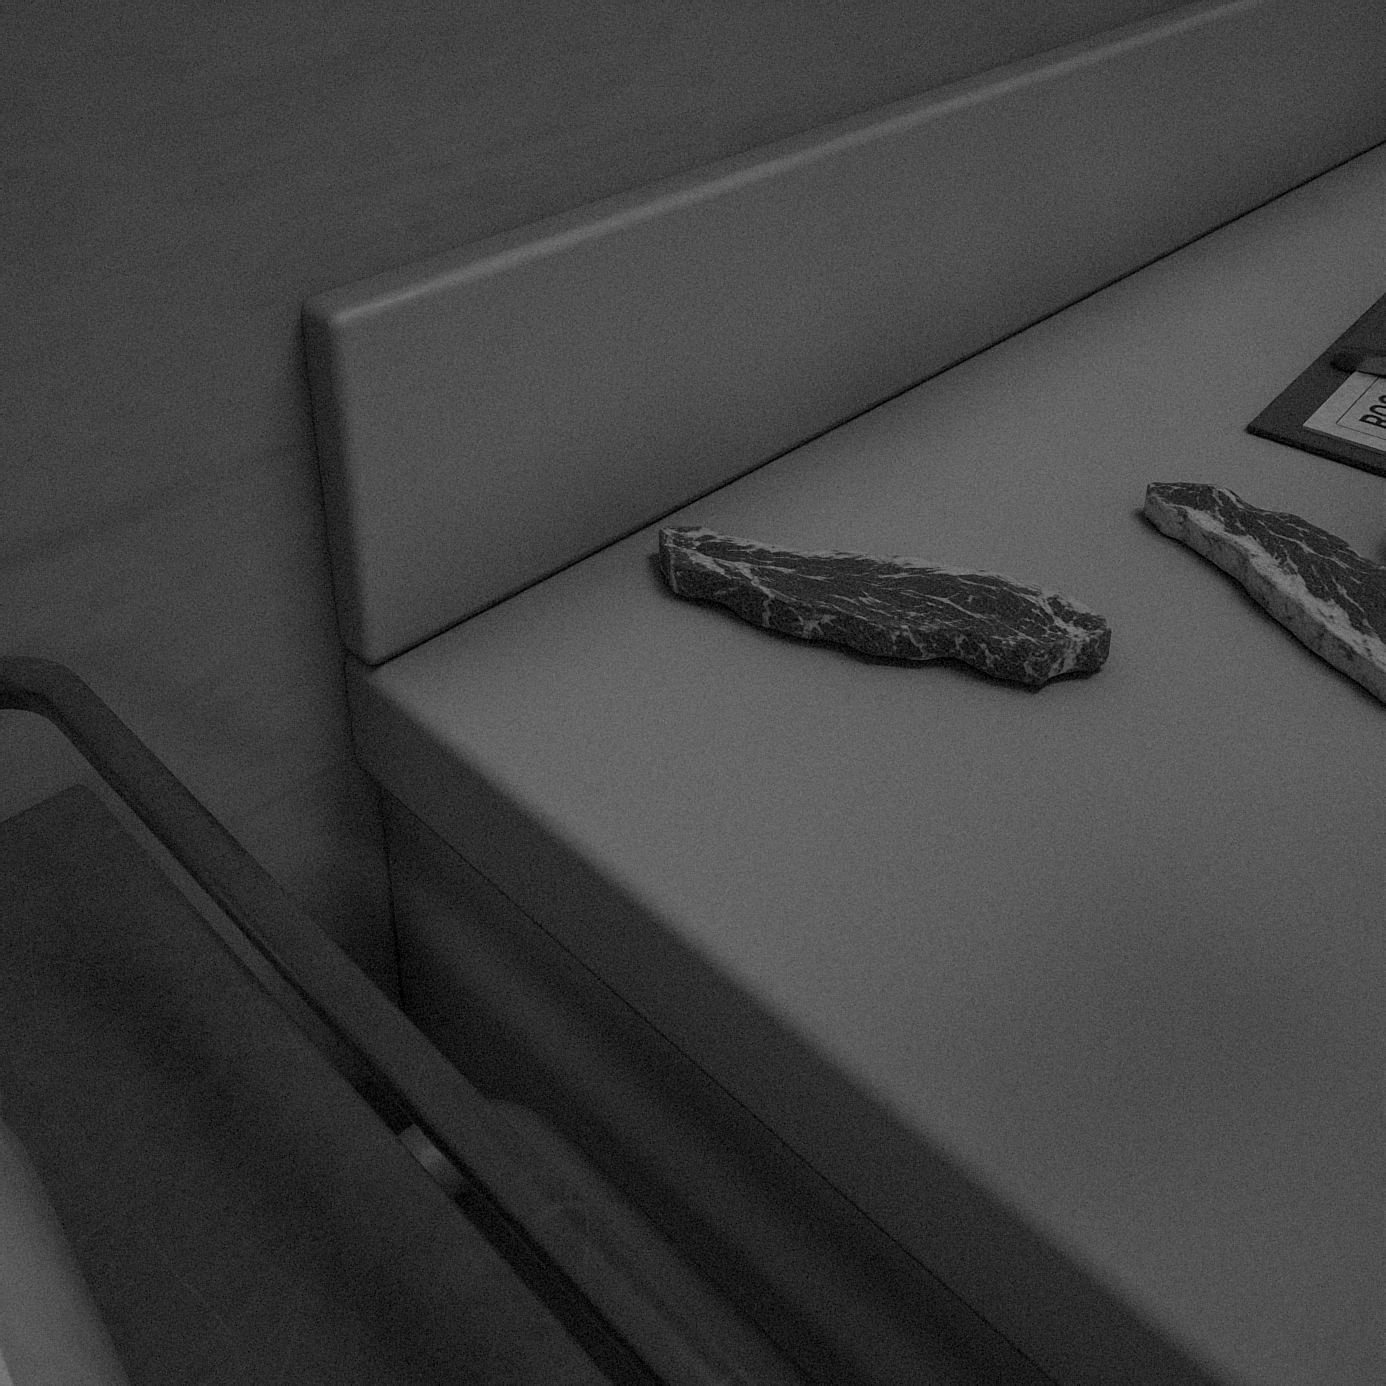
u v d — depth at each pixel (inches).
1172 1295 10.85
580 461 18.35
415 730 16.62
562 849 15.02
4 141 13.20
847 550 19.20
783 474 20.83
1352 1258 11.08
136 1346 9.66
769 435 20.79
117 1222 10.40
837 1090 12.78
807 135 20.11
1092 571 18.77
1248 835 14.82
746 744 16.01
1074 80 23.42
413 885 18.66
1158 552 19.13
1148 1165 11.74
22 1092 11.29
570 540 18.65
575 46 17.31
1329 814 15.06
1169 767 15.67
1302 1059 12.57
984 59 22.91
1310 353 24.02
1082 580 18.60
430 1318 9.81
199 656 16.28
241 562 16.29
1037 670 16.58
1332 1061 12.55
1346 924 13.83
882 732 16.17
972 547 19.24
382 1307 9.87
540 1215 8.45
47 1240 8.28
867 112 20.97
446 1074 9.21
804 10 19.79
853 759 15.80
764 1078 13.56
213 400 15.44
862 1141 12.74
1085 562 18.94
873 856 14.60
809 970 13.41
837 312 21.01
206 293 15.01
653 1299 7.98
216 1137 10.96
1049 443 21.55
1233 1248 11.15
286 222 15.39
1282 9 27.57
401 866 18.75
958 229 22.45
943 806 15.19
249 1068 11.47
